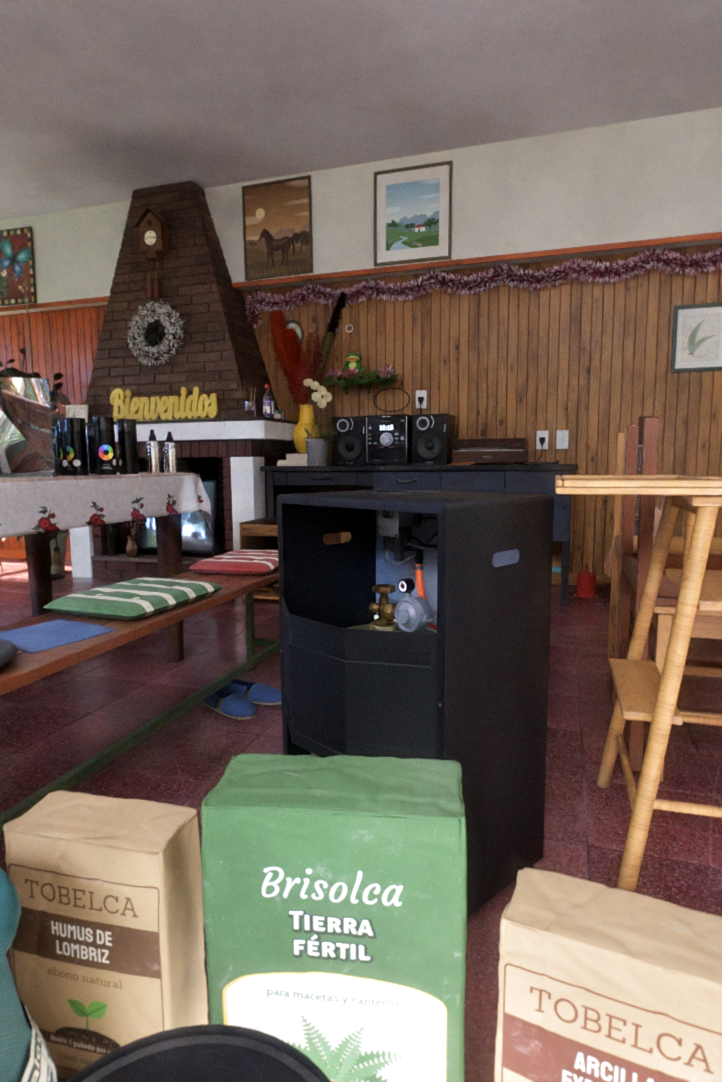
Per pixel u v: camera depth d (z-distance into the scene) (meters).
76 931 0.802
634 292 3.824
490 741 1.076
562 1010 0.630
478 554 1.007
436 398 4.261
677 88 3.301
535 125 3.653
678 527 3.910
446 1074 0.708
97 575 4.531
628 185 3.659
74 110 3.458
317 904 0.695
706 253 3.651
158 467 2.405
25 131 3.671
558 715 2.037
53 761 1.751
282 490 4.514
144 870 0.777
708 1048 0.575
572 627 3.107
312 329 4.464
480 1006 0.953
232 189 4.390
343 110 3.480
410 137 3.776
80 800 0.876
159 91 3.288
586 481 1.109
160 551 2.552
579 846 1.345
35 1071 0.641
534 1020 0.644
